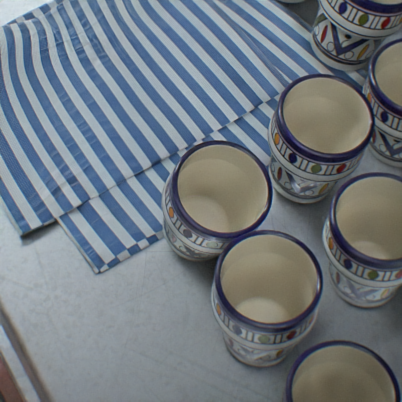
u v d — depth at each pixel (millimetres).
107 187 643
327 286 612
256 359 574
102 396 577
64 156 654
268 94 678
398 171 653
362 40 660
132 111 672
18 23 701
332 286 608
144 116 670
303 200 634
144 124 667
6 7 724
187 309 605
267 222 634
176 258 622
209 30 705
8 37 686
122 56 693
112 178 646
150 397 577
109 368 586
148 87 682
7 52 682
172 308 605
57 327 599
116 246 620
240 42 700
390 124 612
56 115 671
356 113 614
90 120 666
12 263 621
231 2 721
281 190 635
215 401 576
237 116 669
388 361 587
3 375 1523
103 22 700
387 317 601
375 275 557
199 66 691
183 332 597
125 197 640
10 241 628
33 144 659
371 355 521
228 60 692
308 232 631
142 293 610
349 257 555
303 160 589
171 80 686
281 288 586
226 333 553
